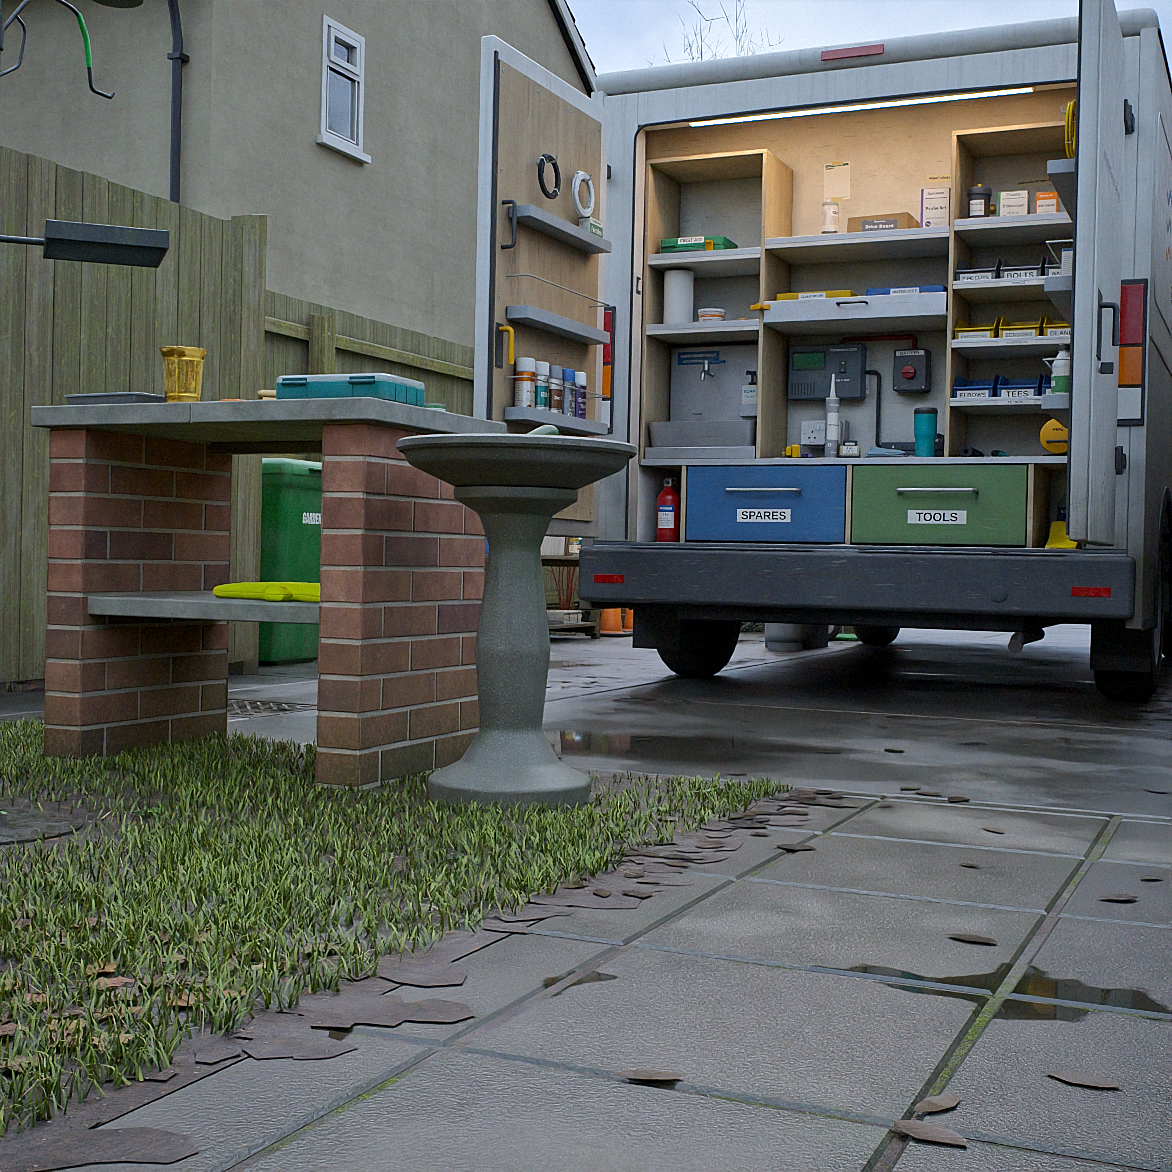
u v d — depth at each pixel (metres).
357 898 2.162
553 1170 1.215
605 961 1.866
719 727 4.490
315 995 1.674
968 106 5.554
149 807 2.887
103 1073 1.388
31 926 1.888
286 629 6.573
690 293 5.745
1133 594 4.867
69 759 3.448
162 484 3.666
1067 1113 1.365
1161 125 5.156
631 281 5.634
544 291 5.104
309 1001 1.651
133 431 3.538
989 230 5.237
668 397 5.943
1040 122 5.450
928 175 5.613
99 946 1.789
